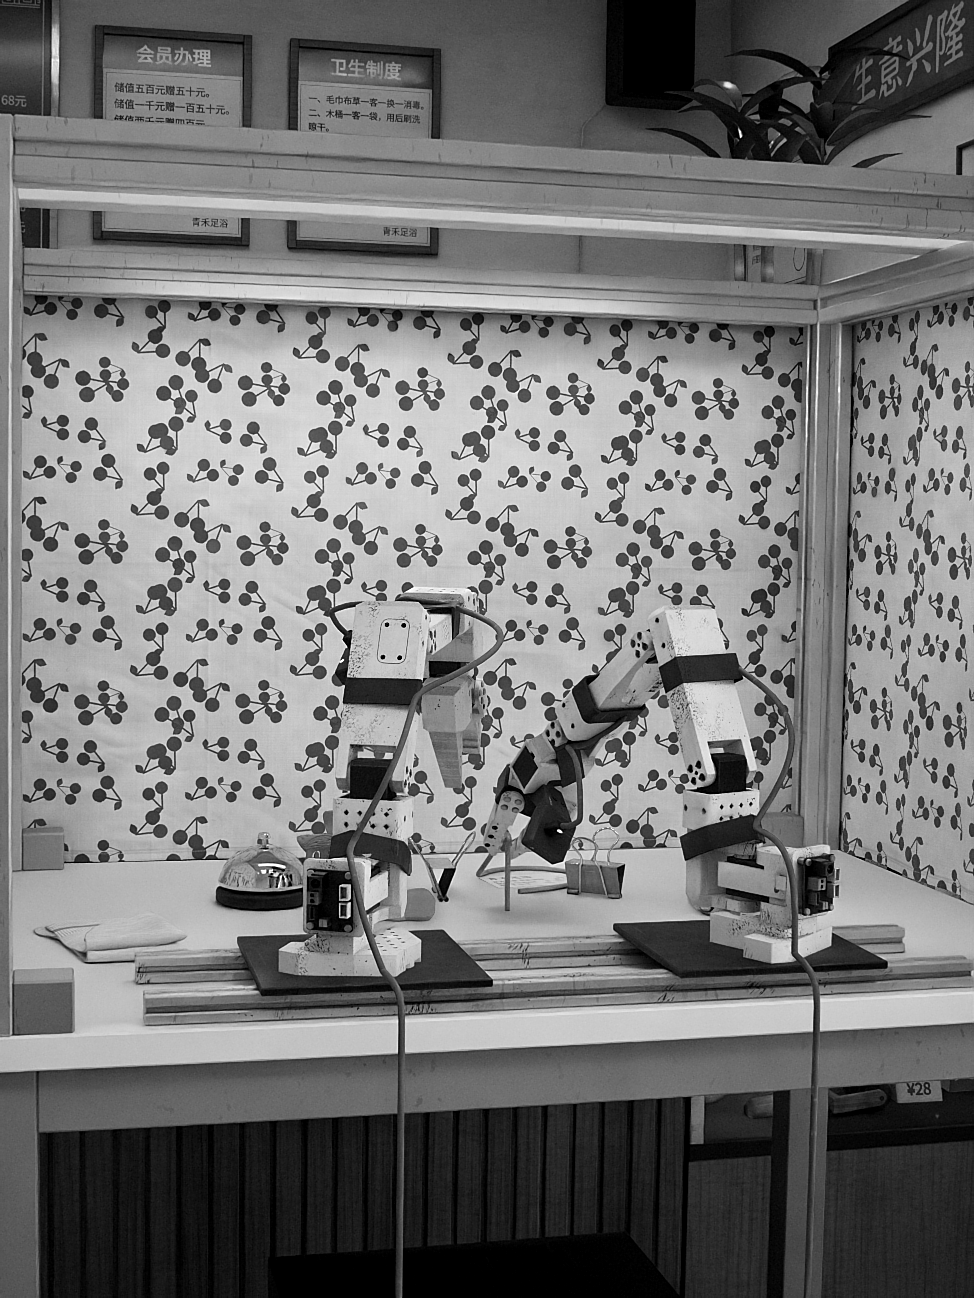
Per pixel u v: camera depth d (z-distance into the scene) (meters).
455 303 1.822
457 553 1.887
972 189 1.309
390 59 4.069
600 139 4.200
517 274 1.835
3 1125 1.206
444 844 1.904
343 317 1.841
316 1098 1.253
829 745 1.945
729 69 4.259
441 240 4.131
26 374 1.778
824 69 2.275
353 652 1.367
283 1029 1.234
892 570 1.851
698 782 1.392
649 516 1.931
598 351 1.905
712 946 1.373
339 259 4.082
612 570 1.924
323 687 1.859
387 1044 1.251
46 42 3.899
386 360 1.854
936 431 1.752
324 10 4.039
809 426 1.942
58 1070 1.212
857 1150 2.228
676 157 1.258
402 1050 1.197
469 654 1.525
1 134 1.156
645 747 1.947
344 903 1.245
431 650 1.397
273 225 4.044
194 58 3.972
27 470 1.784
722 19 4.248
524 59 4.148
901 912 1.634
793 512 1.968
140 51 3.945
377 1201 2.094
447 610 1.461
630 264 4.235
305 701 1.855
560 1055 1.291
